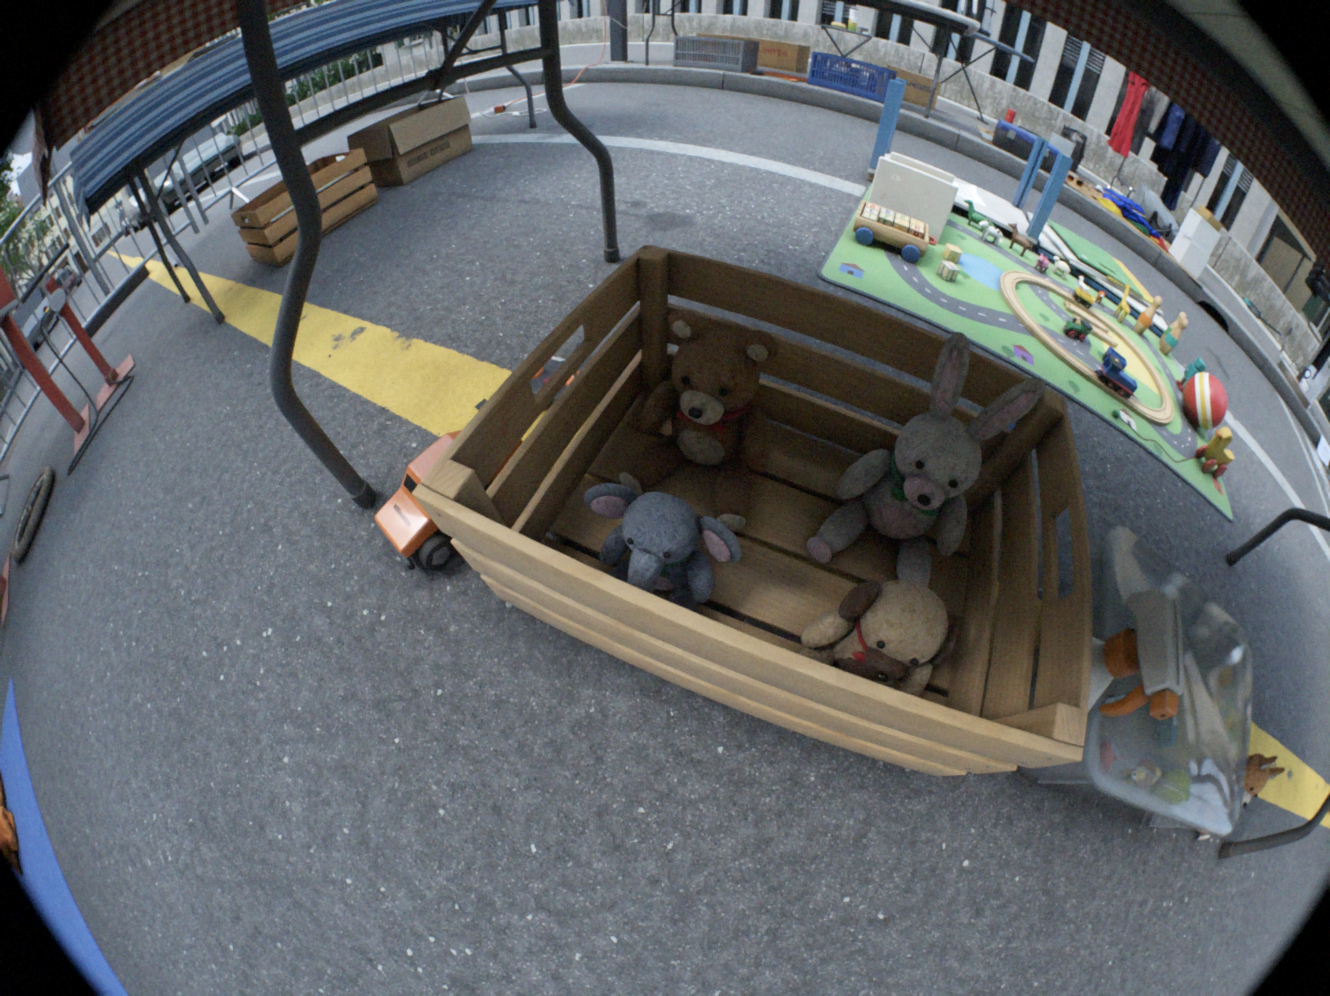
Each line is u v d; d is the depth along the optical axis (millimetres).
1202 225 1079
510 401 321
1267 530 356
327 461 414
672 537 338
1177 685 147
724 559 357
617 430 547
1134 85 1189
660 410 454
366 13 538
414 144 1074
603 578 241
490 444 318
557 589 284
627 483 476
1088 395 658
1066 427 319
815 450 539
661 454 485
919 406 436
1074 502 281
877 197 913
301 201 251
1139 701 175
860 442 516
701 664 285
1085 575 243
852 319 395
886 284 775
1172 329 798
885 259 834
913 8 1210
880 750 313
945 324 719
